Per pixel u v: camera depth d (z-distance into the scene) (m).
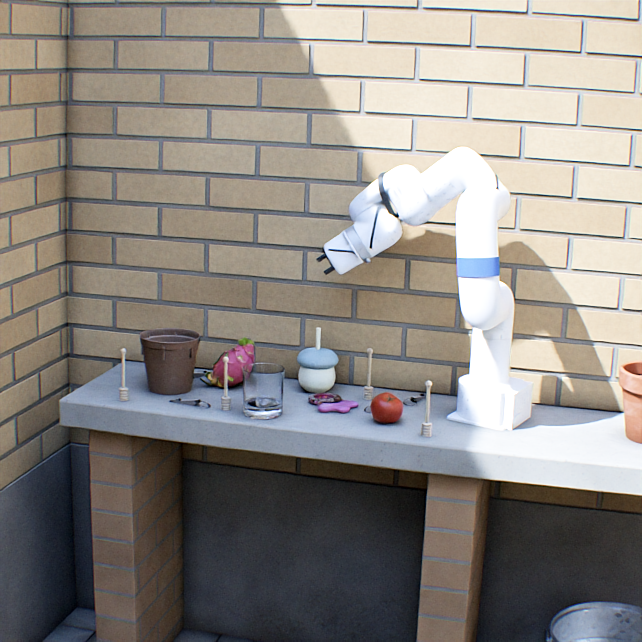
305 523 2.632
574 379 2.400
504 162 2.339
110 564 2.441
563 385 2.409
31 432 2.543
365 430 2.222
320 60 2.388
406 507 2.560
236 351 2.451
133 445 2.373
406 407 2.378
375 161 2.407
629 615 2.406
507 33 2.279
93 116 2.545
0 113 2.276
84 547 2.802
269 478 2.629
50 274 2.571
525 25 2.266
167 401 2.356
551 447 2.156
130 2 2.465
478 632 2.584
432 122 2.360
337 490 2.593
